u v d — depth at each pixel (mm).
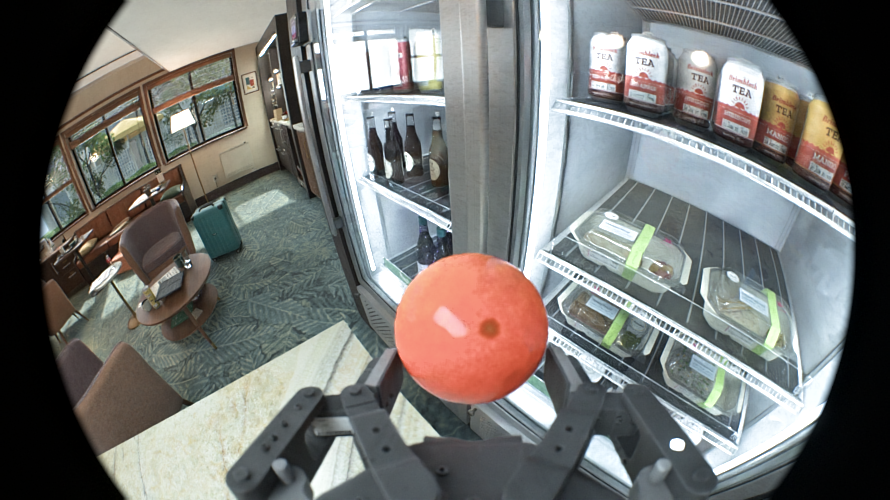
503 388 113
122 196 2336
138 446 258
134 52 1465
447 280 121
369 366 128
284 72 2234
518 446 70
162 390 722
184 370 1222
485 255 139
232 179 3767
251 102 3442
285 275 2000
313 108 871
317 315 1670
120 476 180
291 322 1620
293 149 3154
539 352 119
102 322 1401
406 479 52
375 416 79
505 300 114
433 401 1215
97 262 1925
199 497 234
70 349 451
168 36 1194
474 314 109
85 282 1768
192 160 2917
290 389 461
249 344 1458
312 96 846
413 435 401
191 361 1289
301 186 3450
